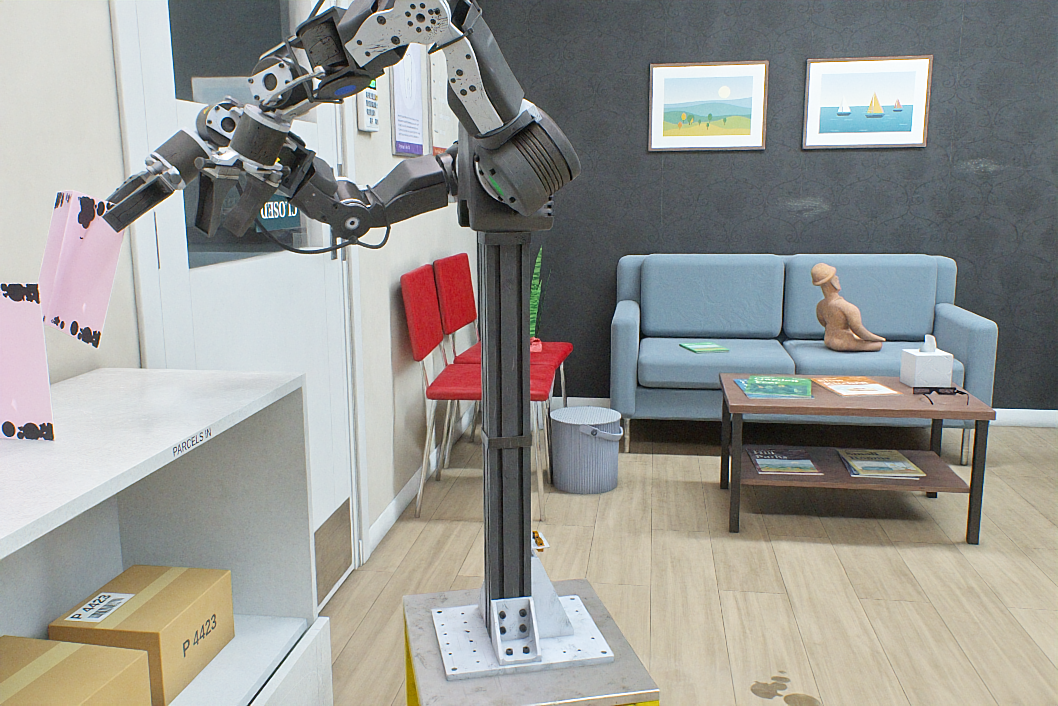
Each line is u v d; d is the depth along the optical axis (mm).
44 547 1326
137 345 1584
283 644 1405
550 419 3640
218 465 1463
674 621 2449
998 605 2538
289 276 2247
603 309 4539
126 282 1548
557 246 4515
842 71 4170
